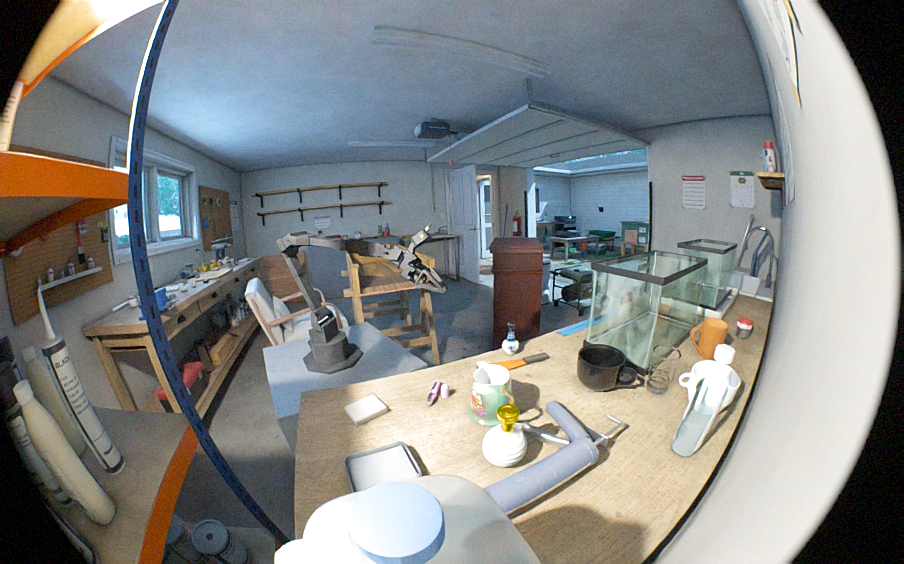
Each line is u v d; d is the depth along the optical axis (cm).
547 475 28.0
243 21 71.7
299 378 73.6
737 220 161.3
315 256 396.0
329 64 134.8
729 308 72.3
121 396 73.3
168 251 169.3
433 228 520.7
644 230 558.3
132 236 23.0
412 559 6.8
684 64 99.0
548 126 223.5
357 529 7.7
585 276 291.4
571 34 106.1
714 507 10.1
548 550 19.5
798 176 16.8
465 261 493.9
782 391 9.6
